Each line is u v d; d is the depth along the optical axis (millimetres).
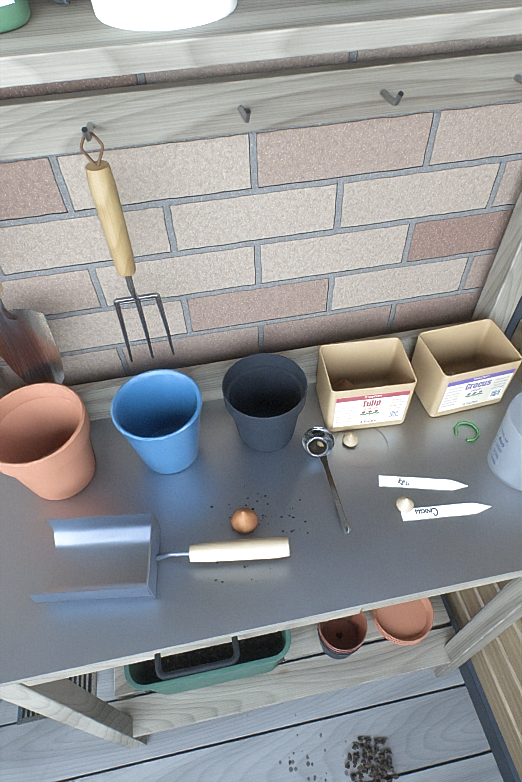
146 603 635
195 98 505
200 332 803
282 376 765
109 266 681
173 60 349
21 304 699
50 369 713
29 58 333
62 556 674
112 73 348
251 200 648
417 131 621
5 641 611
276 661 1111
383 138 620
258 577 651
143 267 692
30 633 616
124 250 566
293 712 1307
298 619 623
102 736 1046
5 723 1310
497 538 675
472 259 798
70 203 605
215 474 748
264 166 617
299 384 742
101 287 704
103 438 794
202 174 610
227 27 355
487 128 636
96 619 624
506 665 1113
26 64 335
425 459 754
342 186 658
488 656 1192
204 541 684
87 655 599
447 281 824
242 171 617
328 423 772
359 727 1283
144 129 517
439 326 831
